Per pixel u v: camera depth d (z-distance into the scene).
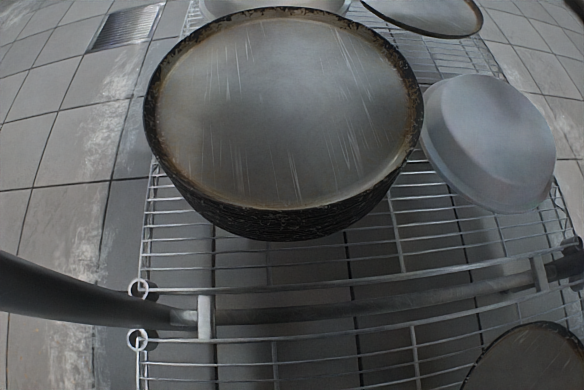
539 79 0.994
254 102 0.396
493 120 0.467
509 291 0.630
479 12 0.696
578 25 1.295
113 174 0.762
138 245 0.681
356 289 0.654
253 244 0.692
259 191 0.342
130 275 0.650
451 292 0.446
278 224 0.345
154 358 0.574
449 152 0.461
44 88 0.914
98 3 1.161
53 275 0.194
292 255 0.684
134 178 0.758
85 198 0.728
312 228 0.369
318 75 0.421
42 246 0.665
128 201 0.728
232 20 0.465
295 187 0.345
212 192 0.340
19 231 0.678
